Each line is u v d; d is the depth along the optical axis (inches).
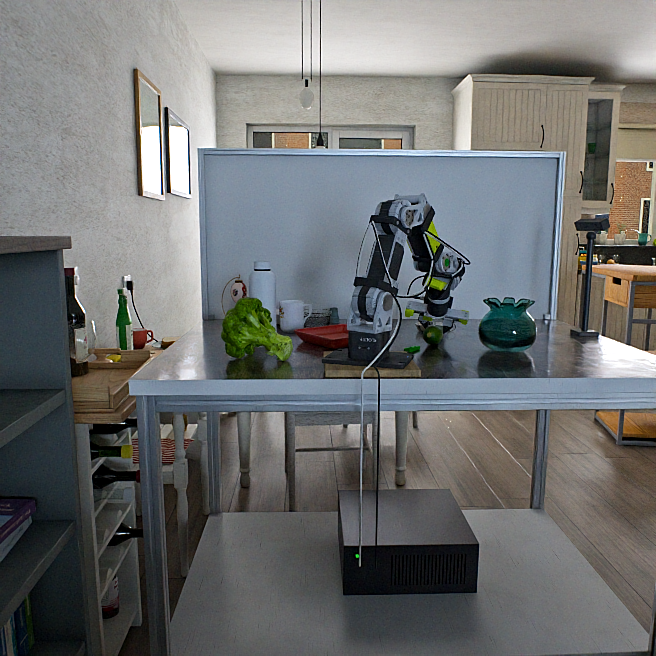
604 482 114.04
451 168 77.67
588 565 68.97
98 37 85.88
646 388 48.40
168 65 130.65
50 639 46.07
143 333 93.53
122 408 54.09
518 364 52.95
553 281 79.64
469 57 179.47
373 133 210.02
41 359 42.57
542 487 83.08
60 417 43.30
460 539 63.72
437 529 65.90
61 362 42.66
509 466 122.09
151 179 114.90
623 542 91.65
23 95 62.86
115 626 66.93
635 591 78.89
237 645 55.46
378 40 164.13
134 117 104.61
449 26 152.33
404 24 151.17
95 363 68.20
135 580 70.77
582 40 161.90
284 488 111.41
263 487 111.80
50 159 69.82
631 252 215.59
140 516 99.95
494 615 59.94
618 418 145.51
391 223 50.48
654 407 49.10
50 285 41.77
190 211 156.48
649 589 79.29
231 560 70.09
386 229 51.76
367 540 63.52
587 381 48.15
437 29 154.71
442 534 64.80
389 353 52.85
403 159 77.31
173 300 136.09
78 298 78.70
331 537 75.56
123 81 98.07
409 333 69.04
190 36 155.76
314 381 47.46
